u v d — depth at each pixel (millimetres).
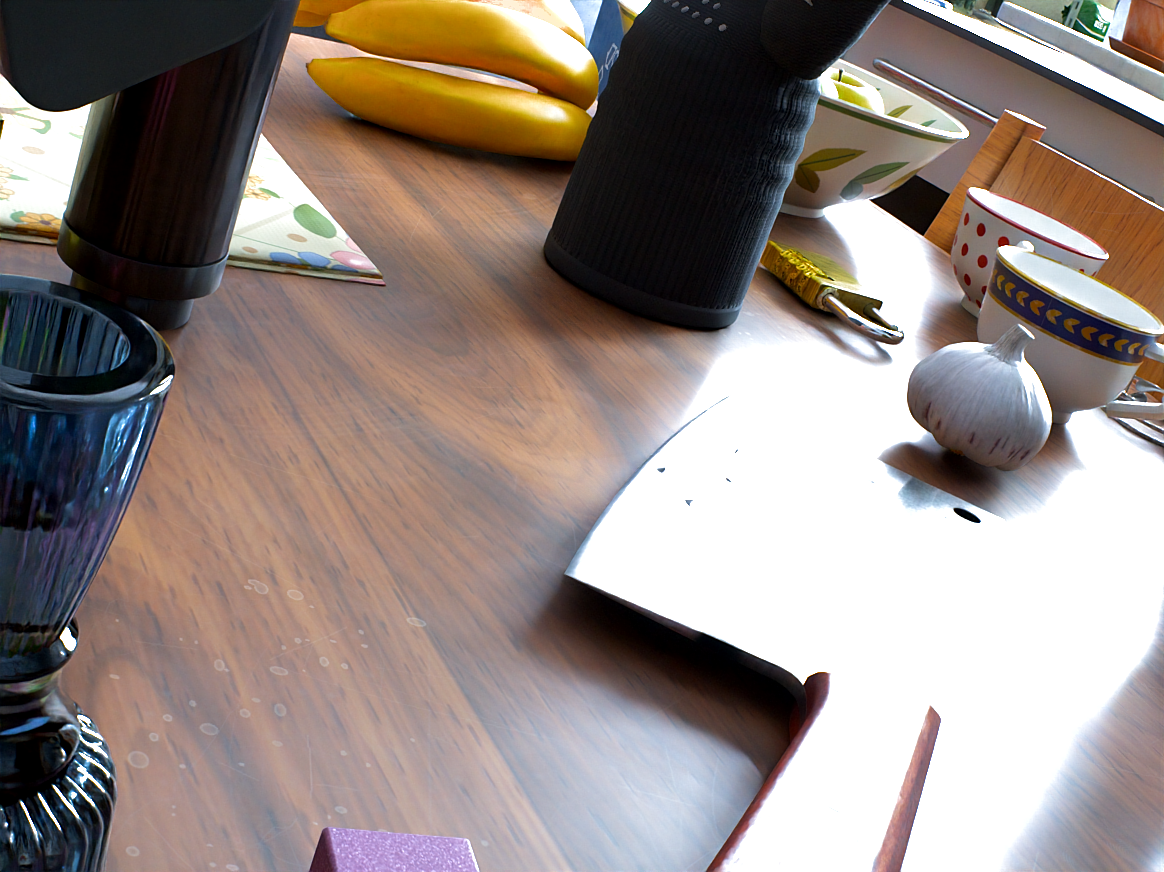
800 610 385
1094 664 443
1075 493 588
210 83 388
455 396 460
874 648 379
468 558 372
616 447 468
